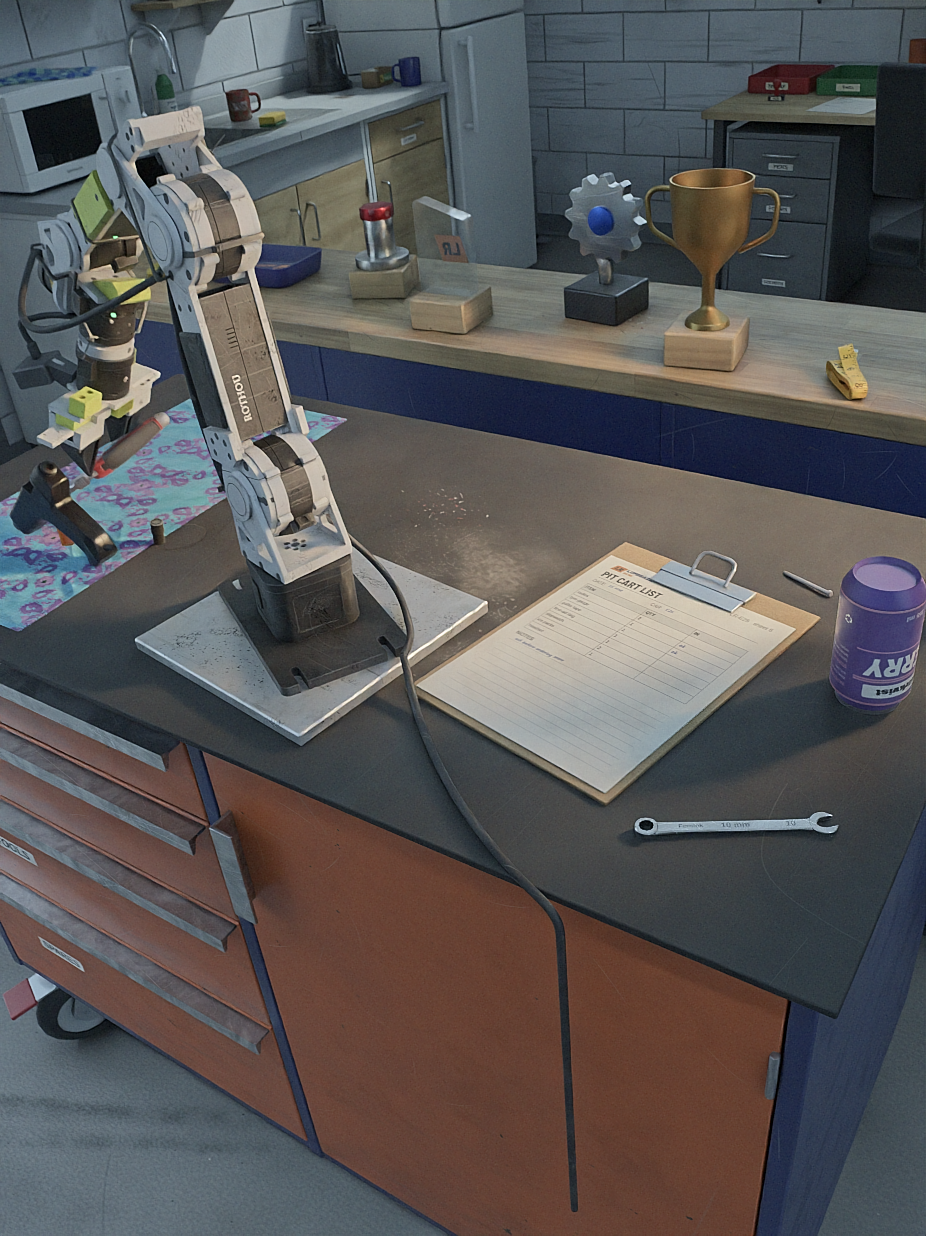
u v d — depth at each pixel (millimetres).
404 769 901
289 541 1030
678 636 1010
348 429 1472
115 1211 1538
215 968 1249
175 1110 1665
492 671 991
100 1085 1711
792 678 953
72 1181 1581
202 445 1469
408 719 954
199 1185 1562
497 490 1290
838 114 3787
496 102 4378
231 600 1096
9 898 1464
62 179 3096
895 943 1096
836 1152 1158
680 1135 888
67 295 1146
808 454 1468
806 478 1488
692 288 1827
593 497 1255
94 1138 1636
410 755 914
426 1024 1031
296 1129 1383
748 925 739
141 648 1071
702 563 1119
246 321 937
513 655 1008
